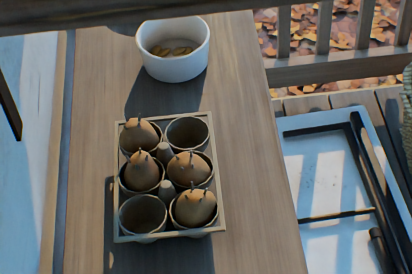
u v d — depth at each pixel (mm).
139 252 683
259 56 858
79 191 739
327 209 1813
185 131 766
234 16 913
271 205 709
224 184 731
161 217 693
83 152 775
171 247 684
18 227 629
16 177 647
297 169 1908
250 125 784
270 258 668
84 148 779
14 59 667
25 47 747
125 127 714
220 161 752
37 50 790
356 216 1792
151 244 688
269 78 2018
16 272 604
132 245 689
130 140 719
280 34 1943
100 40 900
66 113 910
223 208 711
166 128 745
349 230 1766
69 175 755
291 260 665
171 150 719
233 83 830
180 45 874
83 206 725
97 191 737
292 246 675
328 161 1918
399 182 1905
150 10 383
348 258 1713
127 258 680
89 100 829
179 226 660
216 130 782
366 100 2117
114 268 673
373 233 1720
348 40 3165
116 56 877
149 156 698
